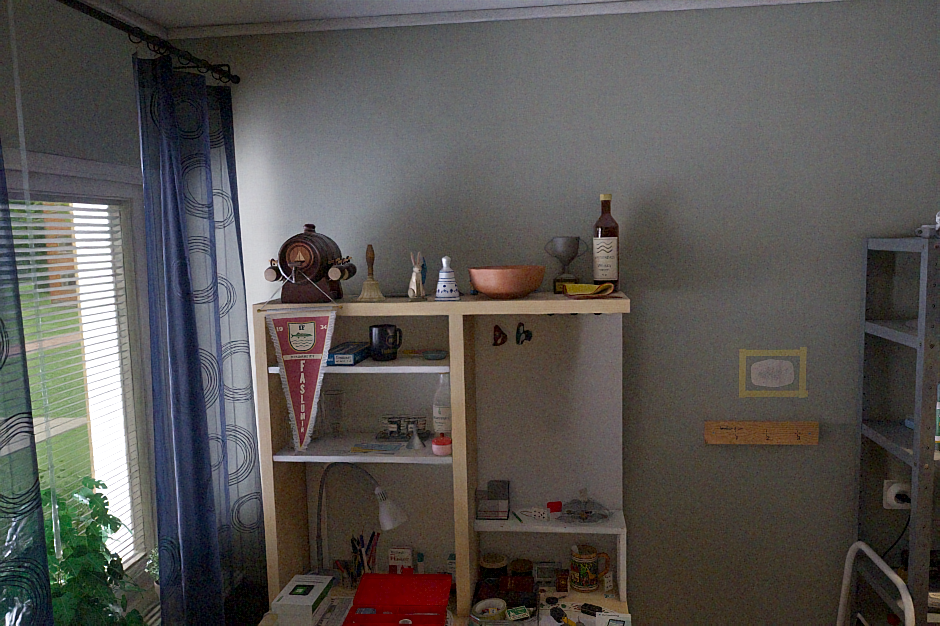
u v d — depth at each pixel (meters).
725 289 2.278
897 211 2.198
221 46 2.371
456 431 2.101
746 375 2.300
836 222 2.221
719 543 2.367
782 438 2.288
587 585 2.284
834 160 2.202
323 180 2.382
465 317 2.123
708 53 2.209
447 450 2.127
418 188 2.350
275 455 2.175
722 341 2.297
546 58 2.263
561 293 2.219
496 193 2.325
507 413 2.345
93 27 2.026
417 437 2.222
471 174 2.327
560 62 2.259
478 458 2.372
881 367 2.252
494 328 2.313
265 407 2.157
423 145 2.334
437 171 2.338
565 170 2.293
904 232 2.202
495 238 2.341
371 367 2.111
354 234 2.390
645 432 2.355
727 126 2.225
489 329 2.322
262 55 2.360
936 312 1.825
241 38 2.361
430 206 2.352
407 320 2.367
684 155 2.248
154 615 2.262
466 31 2.280
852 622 2.315
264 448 2.172
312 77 2.349
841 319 2.250
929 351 1.837
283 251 2.100
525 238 2.330
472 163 2.323
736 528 2.356
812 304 2.254
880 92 2.167
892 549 2.308
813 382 2.280
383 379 2.397
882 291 2.228
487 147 2.312
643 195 2.275
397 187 2.358
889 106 2.169
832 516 2.318
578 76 2.258
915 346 1.885
